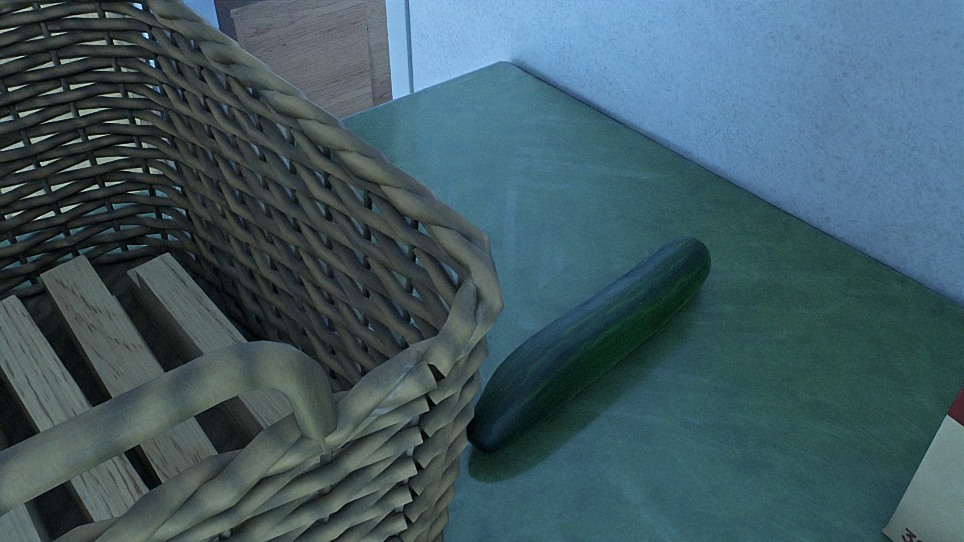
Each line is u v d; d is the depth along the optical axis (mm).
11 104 457
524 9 736
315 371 198
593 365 439
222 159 433
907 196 521
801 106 554
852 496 406
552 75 741
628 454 425
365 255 339
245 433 415
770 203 595
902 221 531
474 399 453
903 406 449
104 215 512
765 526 393
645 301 462
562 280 529
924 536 371
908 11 476
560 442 430
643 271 480
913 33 479
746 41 568
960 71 467
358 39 2742
